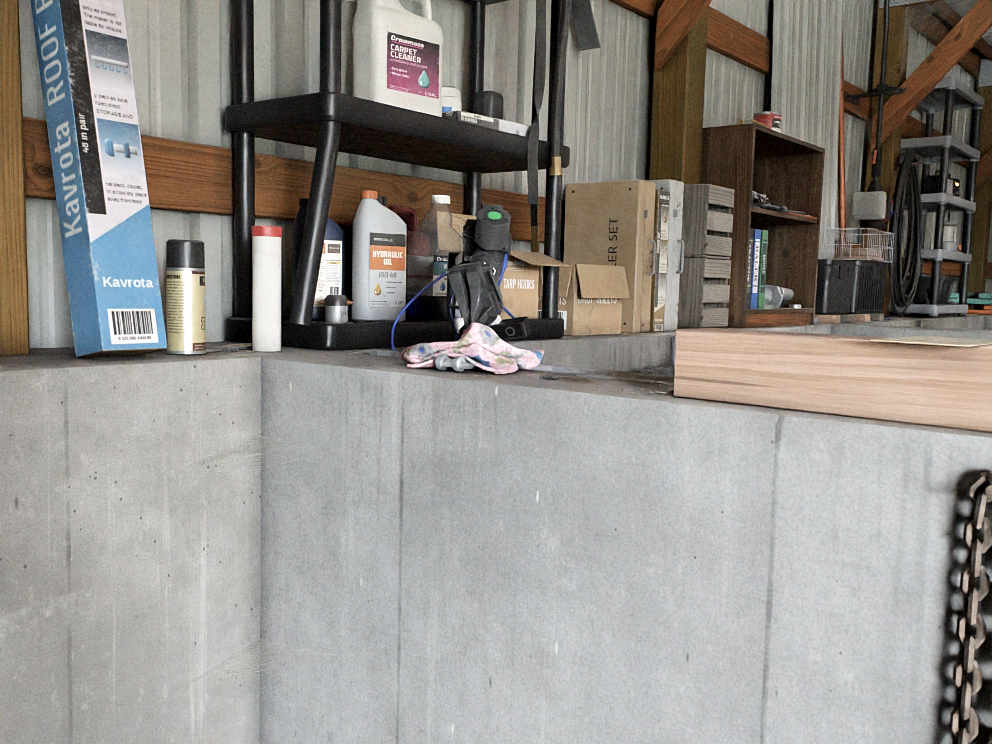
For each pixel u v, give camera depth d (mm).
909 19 5241
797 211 3798
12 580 1377
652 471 1207
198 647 1636
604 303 2696
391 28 1952
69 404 1421
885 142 5240
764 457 1113
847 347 1066
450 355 1494
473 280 1543
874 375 1048
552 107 2316
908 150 5191
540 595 1332
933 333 3788
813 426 1075
